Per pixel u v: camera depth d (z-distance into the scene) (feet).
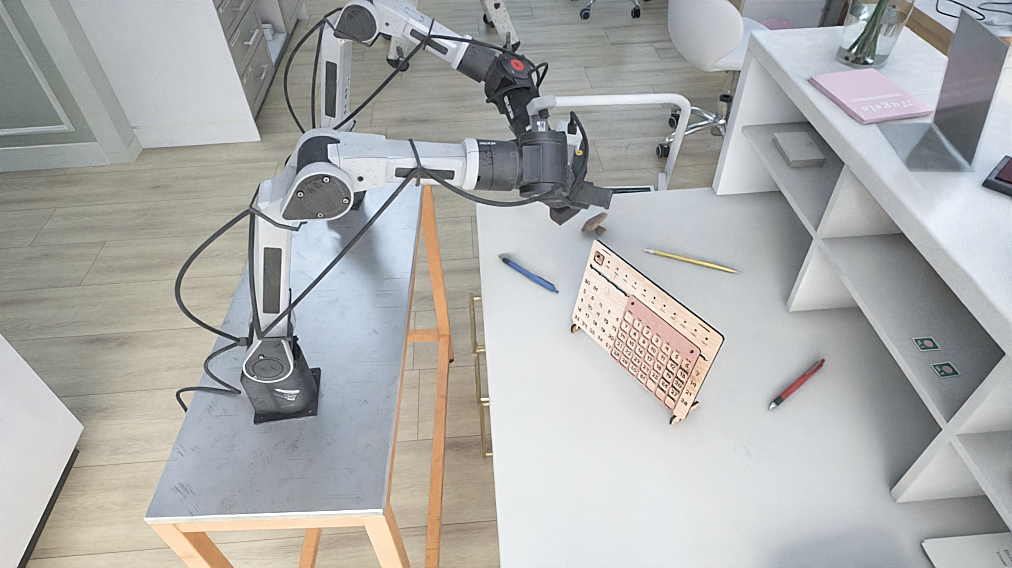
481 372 6.226
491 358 3.170
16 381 4.751
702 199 4.075
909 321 2.587
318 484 2.713
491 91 3.401
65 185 8.850
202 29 8.354
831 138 2.740
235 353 3.265
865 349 3.139
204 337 6.678
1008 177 2.320
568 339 3.246
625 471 2.697
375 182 2.215
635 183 8.465
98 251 7.771
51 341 6.703
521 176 2.337
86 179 8.944
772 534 2.481
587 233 3.861
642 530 2.509
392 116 9.986
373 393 3.054
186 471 2.778
